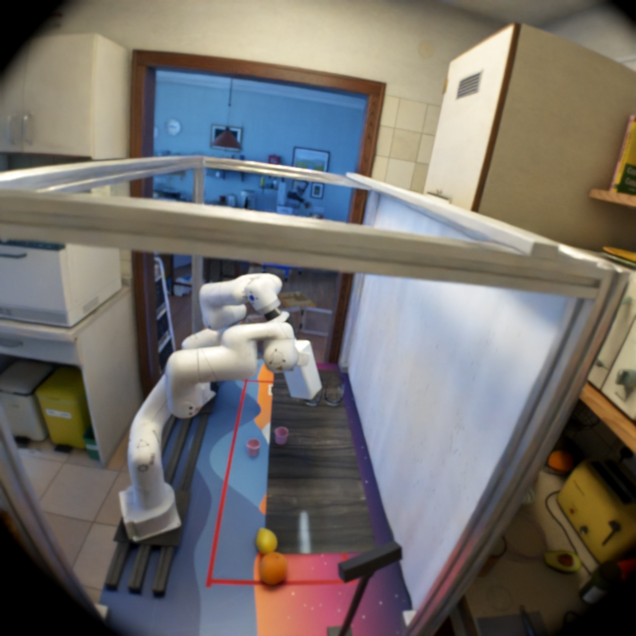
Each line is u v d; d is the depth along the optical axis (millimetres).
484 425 654
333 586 856
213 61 1595
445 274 352
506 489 505
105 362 1761
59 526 1437
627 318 664
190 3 1499
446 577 636
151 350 2175
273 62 1639
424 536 823
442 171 1153
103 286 1704
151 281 2064
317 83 1673
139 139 1699
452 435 763
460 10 1597
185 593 773
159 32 1536
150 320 2112
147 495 836
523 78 805
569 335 435
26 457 1732
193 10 1514
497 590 728
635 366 631
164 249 307
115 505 1627
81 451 1878
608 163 898
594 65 797
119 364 1928
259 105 5059
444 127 1169
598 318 409
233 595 794
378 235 329
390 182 1895
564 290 379
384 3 1568
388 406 1188
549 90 819
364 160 1830
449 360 816
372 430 1343
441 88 1738
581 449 1151
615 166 903
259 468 1188
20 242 1285
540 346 530
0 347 1464
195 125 5086
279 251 321
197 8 1512
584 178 911
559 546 846
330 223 346
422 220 1049
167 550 845
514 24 757
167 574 788
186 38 1560
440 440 808
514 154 875
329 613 789
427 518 824
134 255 1917
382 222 1458
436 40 1648
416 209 982
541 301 541
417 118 1781
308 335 3653
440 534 758
